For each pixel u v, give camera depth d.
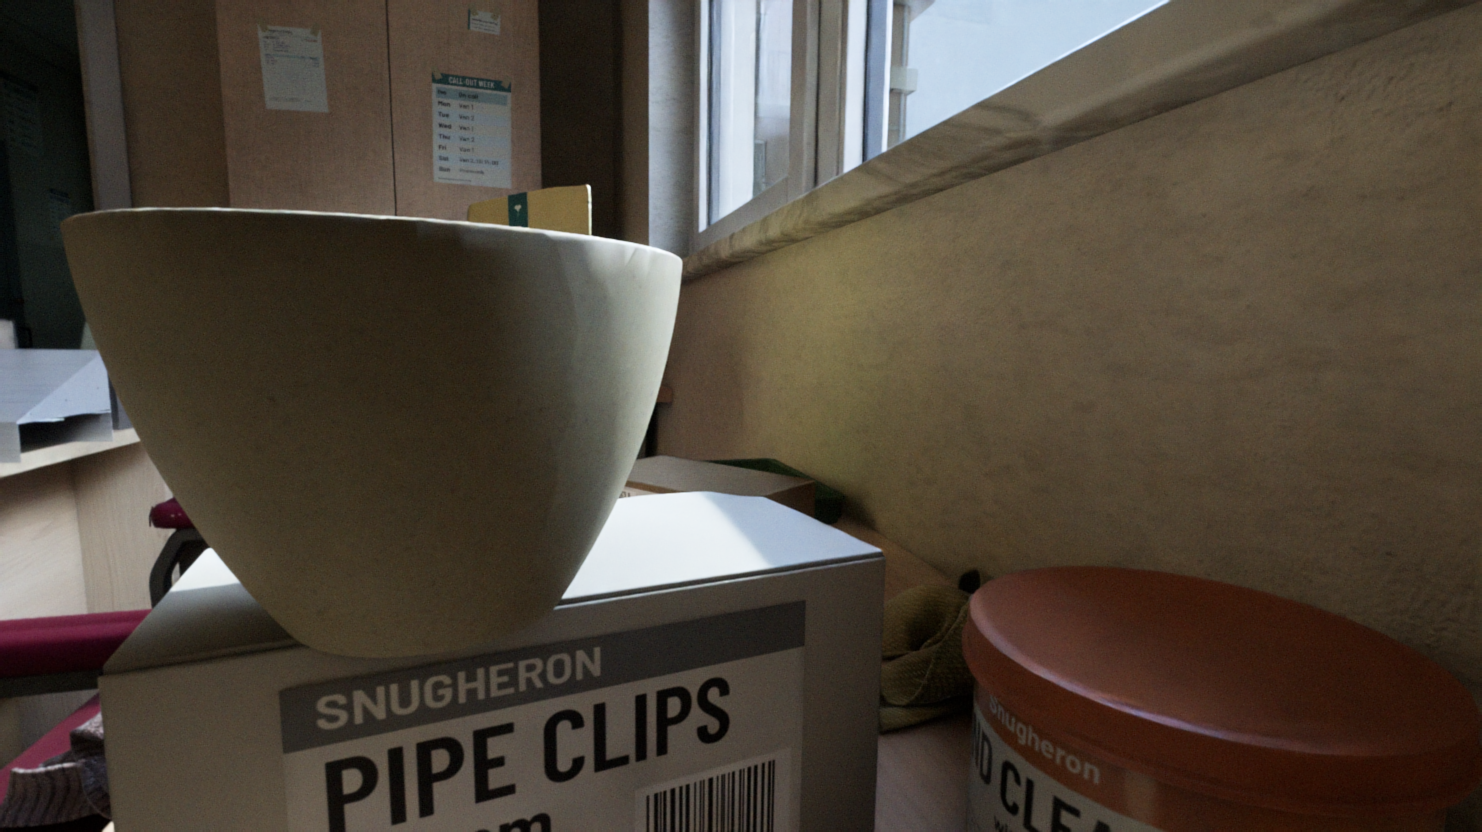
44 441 1.122
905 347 0.470
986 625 0.175
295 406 0.094
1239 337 0.242
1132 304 0.286
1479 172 0.179
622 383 0.120
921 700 0.257
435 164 1.998
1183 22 0.221
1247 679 0.152
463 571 0.113
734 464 0.664
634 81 1.879
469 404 0.100
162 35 2.130
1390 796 0.124
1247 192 0.239
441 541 0.108
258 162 1.884
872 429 0.521
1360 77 0.205
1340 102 0.210
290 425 0.095
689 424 1.215
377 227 0.089
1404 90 0.194
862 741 0.189
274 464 0.097
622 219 2.249
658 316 0.126
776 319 0.737
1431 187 0.189
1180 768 0.131
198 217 0.087
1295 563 0.225
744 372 0.863
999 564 0.375
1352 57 0.207
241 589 0.151
